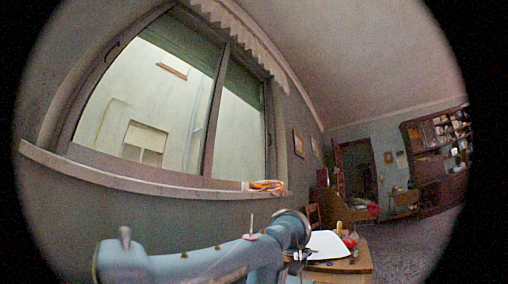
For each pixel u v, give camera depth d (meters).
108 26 0.186
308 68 1.536
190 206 0.360
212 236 0.384
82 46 0.133
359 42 0.911
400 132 1.699
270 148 1.061
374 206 0.809
